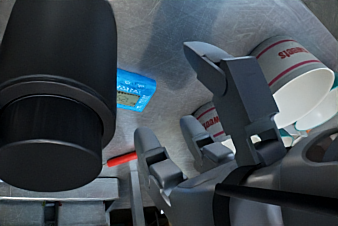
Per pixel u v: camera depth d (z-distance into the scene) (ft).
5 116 0.333
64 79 0.352
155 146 0.628
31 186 0.404
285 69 0.771
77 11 0.454
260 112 0.354
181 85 0.992
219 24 0.788
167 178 0.512
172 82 0.962
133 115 1.073
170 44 0.803
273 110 0.369
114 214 12.506
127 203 2.131
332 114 1.263
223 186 0.296
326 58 1.115
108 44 0.506
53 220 1.604
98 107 0.407
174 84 0.975
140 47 0.780
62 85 0.345
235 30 0.827
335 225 0.180
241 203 0.303
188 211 0.379
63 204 1.351
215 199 0.321
